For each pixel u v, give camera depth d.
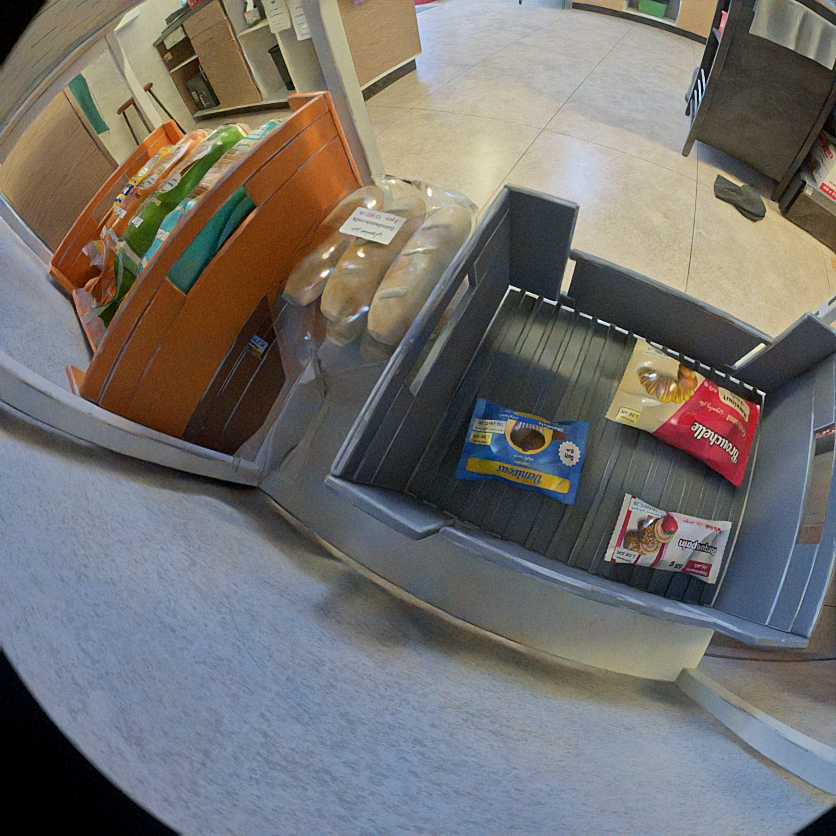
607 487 0.338
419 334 0.243
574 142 1.072
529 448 0.315
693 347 0.370
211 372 0.296
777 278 0.814
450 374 0.350
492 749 0.111
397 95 1.317
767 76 0.601
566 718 0.164
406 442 0.301
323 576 0.265
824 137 0.680
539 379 0.391
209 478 0.298
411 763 0.082
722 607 0.252
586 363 0.396
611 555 0.290
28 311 0.145
